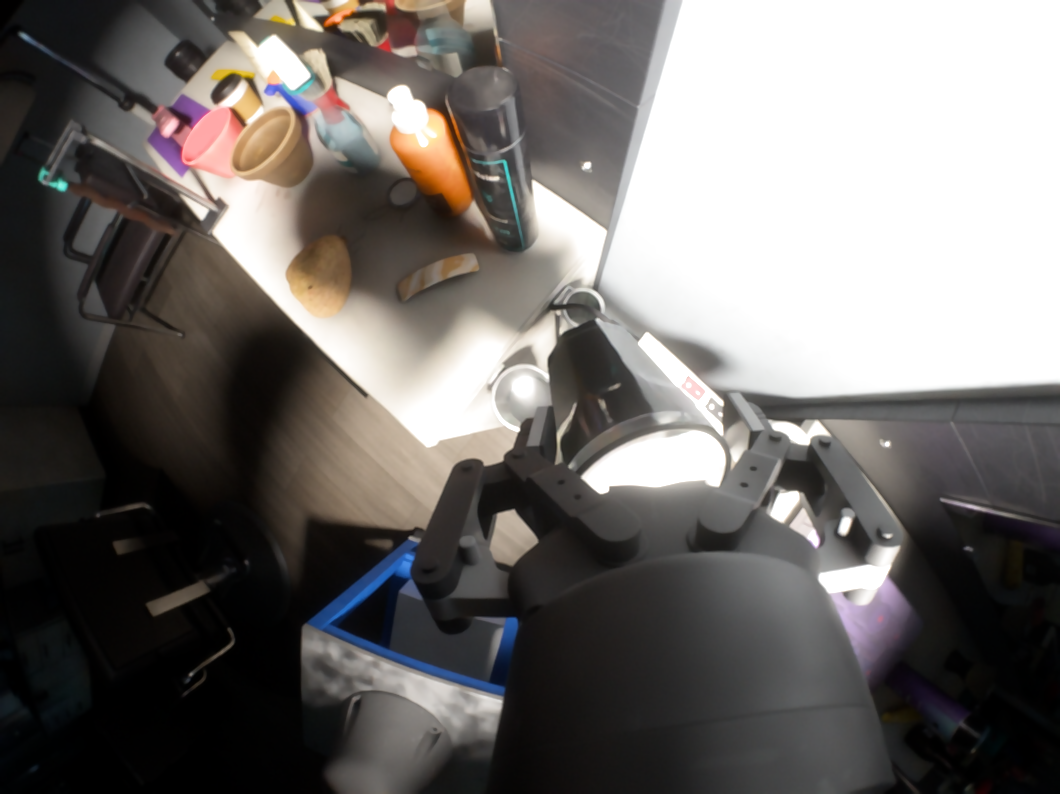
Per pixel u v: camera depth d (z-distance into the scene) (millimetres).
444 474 1333
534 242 449
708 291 465
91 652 395
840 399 415
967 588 364
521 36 220
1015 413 157
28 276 662
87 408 1392
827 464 114
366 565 1349
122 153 239
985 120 69
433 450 1333
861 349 312
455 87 207
